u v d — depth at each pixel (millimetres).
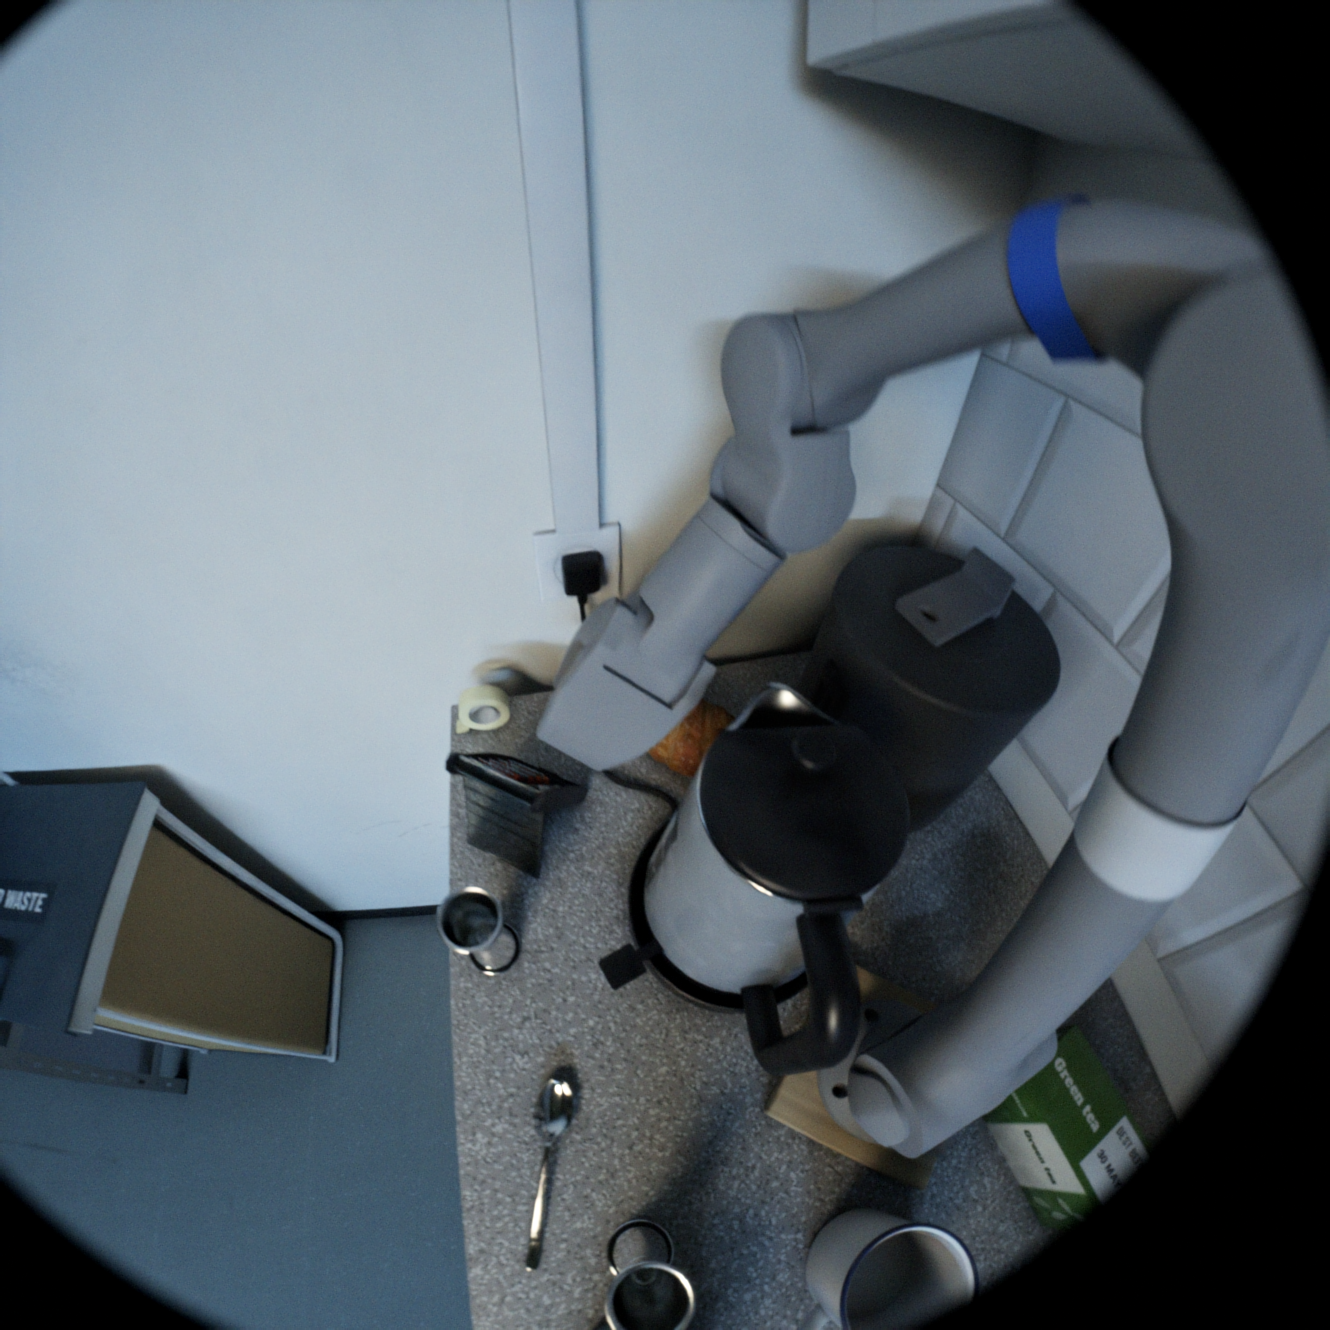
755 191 298
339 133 245
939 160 277
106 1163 662
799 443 252
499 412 396
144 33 170
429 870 1002
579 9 212
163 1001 545
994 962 168
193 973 628
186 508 404
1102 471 294
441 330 346
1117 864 109
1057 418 326
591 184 290
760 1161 252
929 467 478
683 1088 297
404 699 616
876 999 312
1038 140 255
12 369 285
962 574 369
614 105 255
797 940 243
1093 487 305
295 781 717
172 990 572
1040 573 373
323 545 455
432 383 372
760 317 231
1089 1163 155
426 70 228
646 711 343
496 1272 207
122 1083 676
